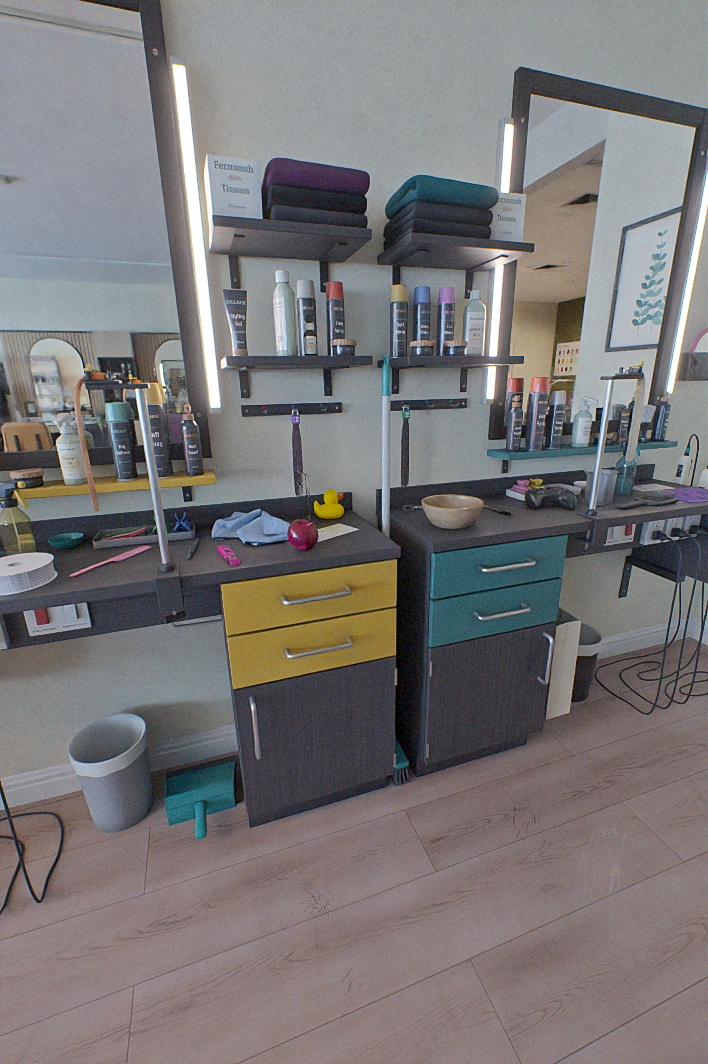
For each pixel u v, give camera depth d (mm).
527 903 1131
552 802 1401
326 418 1399
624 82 1394
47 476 1206
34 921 1113
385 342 1389
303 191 1019
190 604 1178
